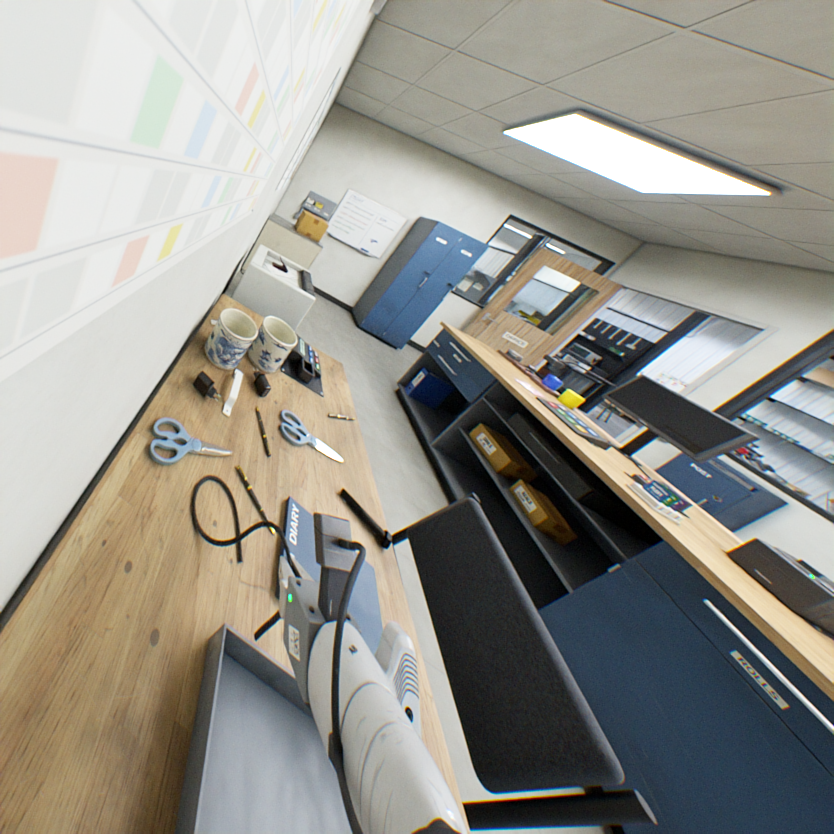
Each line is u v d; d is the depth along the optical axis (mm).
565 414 1450
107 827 251
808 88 998
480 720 501
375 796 170
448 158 3261
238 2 112
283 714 344
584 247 3100
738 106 1171
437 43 1662
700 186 1691
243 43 136
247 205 499
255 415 740
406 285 3214
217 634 359
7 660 298
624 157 1773
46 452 191
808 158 1242
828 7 795
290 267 1758
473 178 3237
